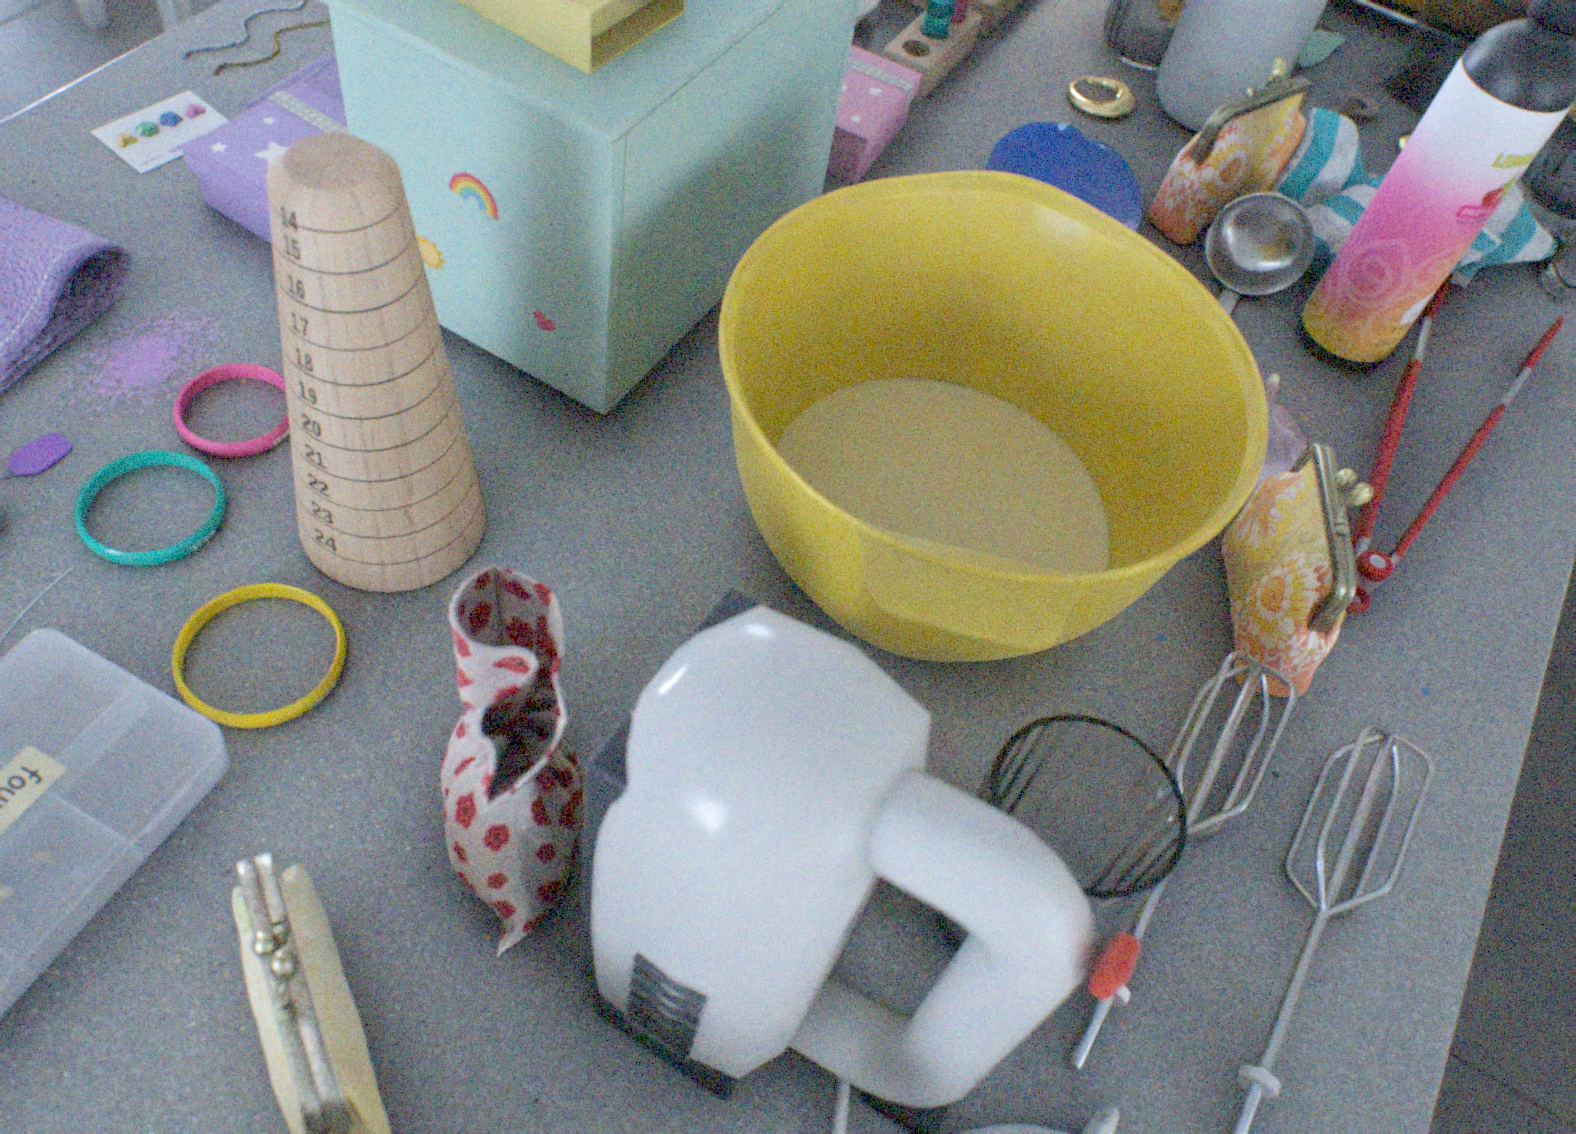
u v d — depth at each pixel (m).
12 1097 0.417
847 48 0.644
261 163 0.642
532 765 0.398
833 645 0.336
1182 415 0.544
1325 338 0.702
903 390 0.607
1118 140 0.811
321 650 0.527
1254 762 0.555
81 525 0.536
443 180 0.551
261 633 0.527
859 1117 0.448
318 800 0.489
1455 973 0.510
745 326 0.515
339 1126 0.372
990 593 0.426
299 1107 0.369
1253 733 0.563
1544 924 1.560
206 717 0.503
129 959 0.447
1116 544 0.564
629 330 0.583
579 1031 0.453
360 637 0.532
